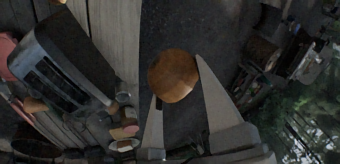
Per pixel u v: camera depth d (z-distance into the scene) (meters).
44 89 0.190
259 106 5.564
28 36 0.119
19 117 0.941
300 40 2.380
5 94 0.241
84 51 0.245
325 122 8.536
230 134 0.050
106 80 0.306
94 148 0.690
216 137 0.055
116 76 0.439
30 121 0.318
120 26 0.329
